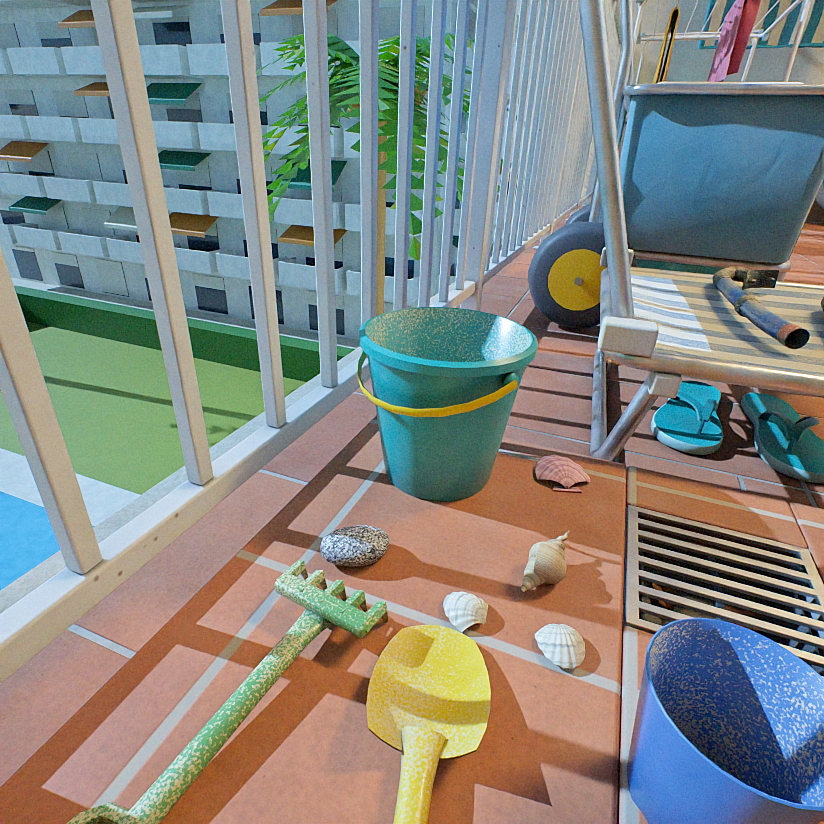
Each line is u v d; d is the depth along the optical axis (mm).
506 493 490
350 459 532
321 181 491
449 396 403
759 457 698
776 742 250
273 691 304
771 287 836
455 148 829
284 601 364
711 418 769
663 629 253
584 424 763
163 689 302
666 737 217
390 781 264
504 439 582
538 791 263
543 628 344
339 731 285
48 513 308
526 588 371
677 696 278
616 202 503
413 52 610
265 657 305
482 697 294
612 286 541
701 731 282
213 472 434
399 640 331
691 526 462
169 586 455
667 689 273
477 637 344
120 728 282
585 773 271
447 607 356
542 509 470
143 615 427
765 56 3380
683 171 1020
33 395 273
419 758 259
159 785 246
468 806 255
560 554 386
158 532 374
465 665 319
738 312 696
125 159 307
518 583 388
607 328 525
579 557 416
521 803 257
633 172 1052
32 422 276
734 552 466
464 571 397
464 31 757
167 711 291
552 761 276
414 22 597
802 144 936
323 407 574
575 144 2407
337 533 397
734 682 265
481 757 276
